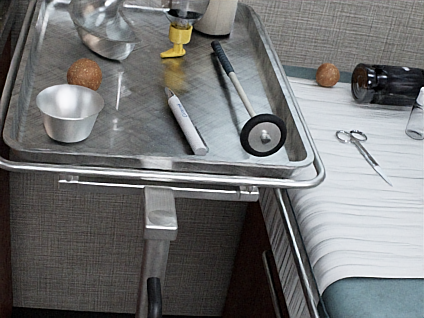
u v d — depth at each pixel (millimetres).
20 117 757
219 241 1596
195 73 914
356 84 1189
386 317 783
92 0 1014
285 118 831
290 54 1351
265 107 869
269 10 1294
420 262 864
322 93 1200
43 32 948
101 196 1489
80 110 766
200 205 1532
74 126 716
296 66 1283
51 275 1599
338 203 940
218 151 771
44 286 1617
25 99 792
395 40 1357
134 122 793
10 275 1548
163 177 697
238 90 845
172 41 928
